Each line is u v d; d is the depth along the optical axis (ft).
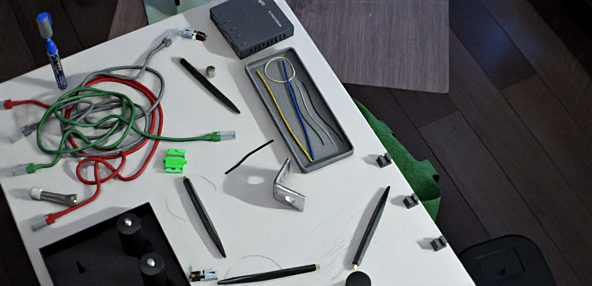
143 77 4.430
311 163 4.179
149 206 3.966
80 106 4.329
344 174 4.167
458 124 7.078
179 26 4.608
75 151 4.140
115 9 7.613
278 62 4.484
